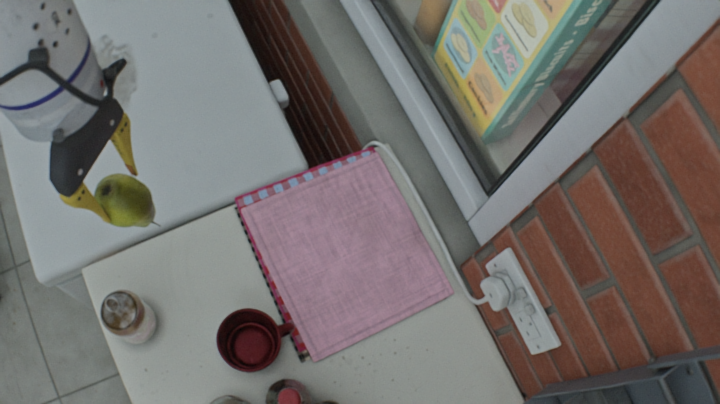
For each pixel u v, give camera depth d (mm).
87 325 1690
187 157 1022
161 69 1076
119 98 1043
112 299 765
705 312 462
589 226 590
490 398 897
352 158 1004
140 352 851
